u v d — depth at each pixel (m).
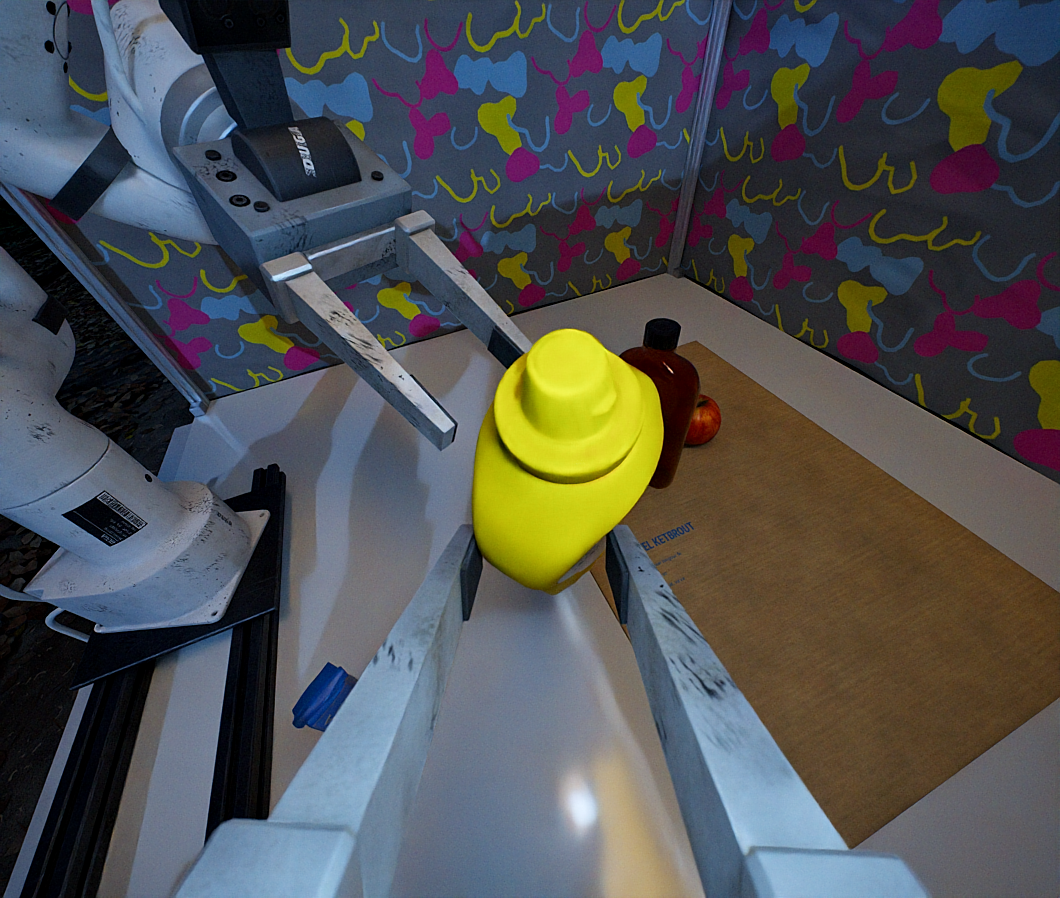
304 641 0.401
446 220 0.678
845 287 0.598
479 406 0.639
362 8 0.487
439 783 0.314
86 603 0.348
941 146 0.456
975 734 0.303
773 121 0.618
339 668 0.277
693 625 0.096
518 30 0.558
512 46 0.567
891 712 0.317
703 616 0.381
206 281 0.605
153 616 0.376
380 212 0.209
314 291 0.181
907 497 0.451
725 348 0.691
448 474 0.542
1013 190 0.415
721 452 0.522
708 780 0.064
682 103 0.698
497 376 0.692
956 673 0.331
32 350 0.293
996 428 0.489
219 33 0.160
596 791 0.303
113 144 0.219
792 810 0.057
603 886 0.269
